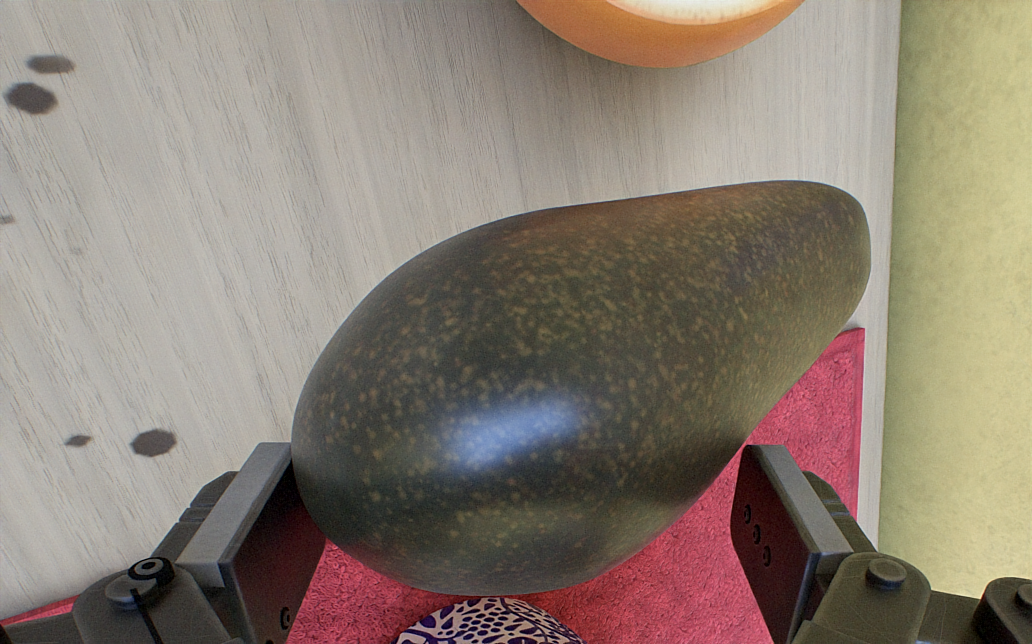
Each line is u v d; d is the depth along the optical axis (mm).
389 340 92
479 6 182
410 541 99
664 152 226
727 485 284
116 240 155
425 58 179
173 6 149
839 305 131
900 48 286
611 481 98
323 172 174
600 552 109
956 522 346
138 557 177
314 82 167
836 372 301
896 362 341
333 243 180
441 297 93
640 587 274
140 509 174
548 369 91
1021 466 308
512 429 91
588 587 258
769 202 119
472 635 207
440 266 97
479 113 190
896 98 278
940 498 349
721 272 106
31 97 141
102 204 152
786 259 116
